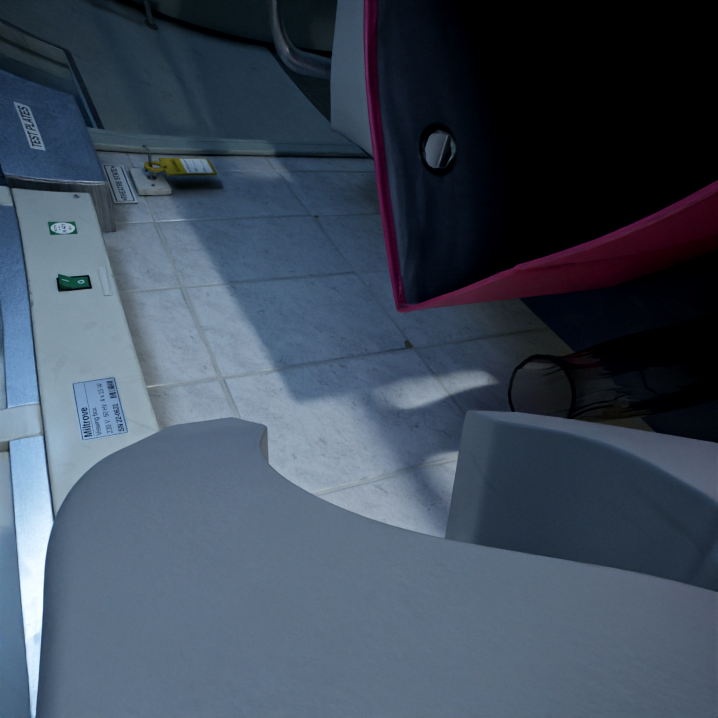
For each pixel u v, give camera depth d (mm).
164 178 864
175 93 1606
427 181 402
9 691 288
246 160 999
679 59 439
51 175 672
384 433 576
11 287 500
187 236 776
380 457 552
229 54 1920
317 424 568
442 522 509
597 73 437
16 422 395
